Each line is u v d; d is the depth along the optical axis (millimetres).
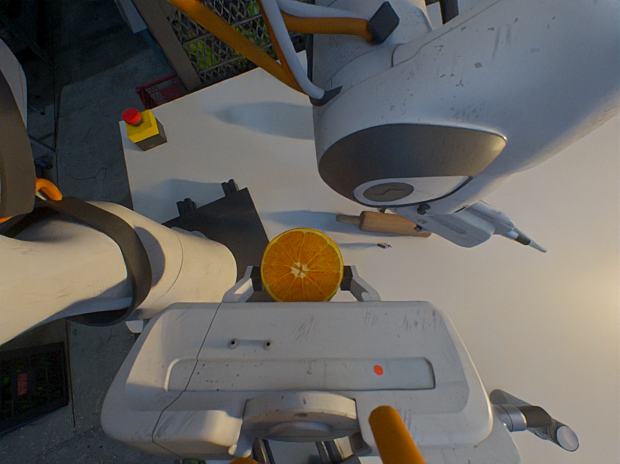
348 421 93
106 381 1146
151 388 99
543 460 301
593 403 318
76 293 146
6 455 1061
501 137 108
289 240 172
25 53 2263
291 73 109
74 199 175
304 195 472
